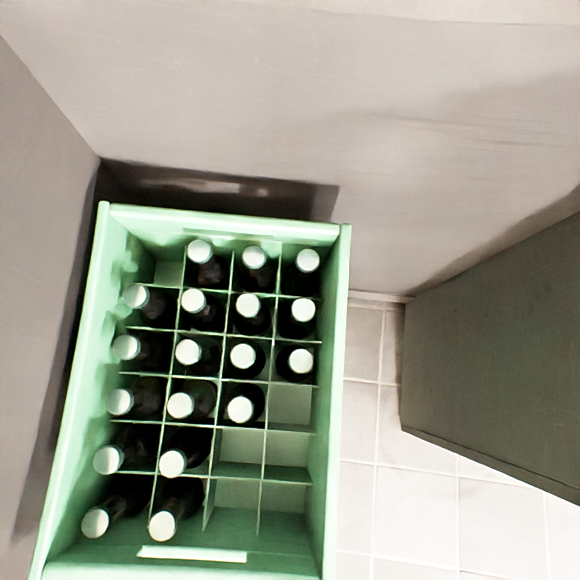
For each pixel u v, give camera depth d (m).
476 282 0.850
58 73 0.431
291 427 0.677
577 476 0.552
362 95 0.405
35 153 0.450
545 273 0.646
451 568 1.172
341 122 0.448
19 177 0.429
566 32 0.330
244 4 0.326
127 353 0.543
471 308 0.859
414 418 1.110
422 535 1.182
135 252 0.660
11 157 0.415
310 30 0.341
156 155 0.561
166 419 0.634
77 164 0.534
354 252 0.868
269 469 0.682
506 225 0.666
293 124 0.459
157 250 0.708
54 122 0.480
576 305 0.578
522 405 0.667
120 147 0.553
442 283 1.018
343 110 0.429
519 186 0.546
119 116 0.486
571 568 1.180
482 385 0.787
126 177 0.638
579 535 1.193
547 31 0.329
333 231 0.549
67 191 0.516
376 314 1.276
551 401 0.605
